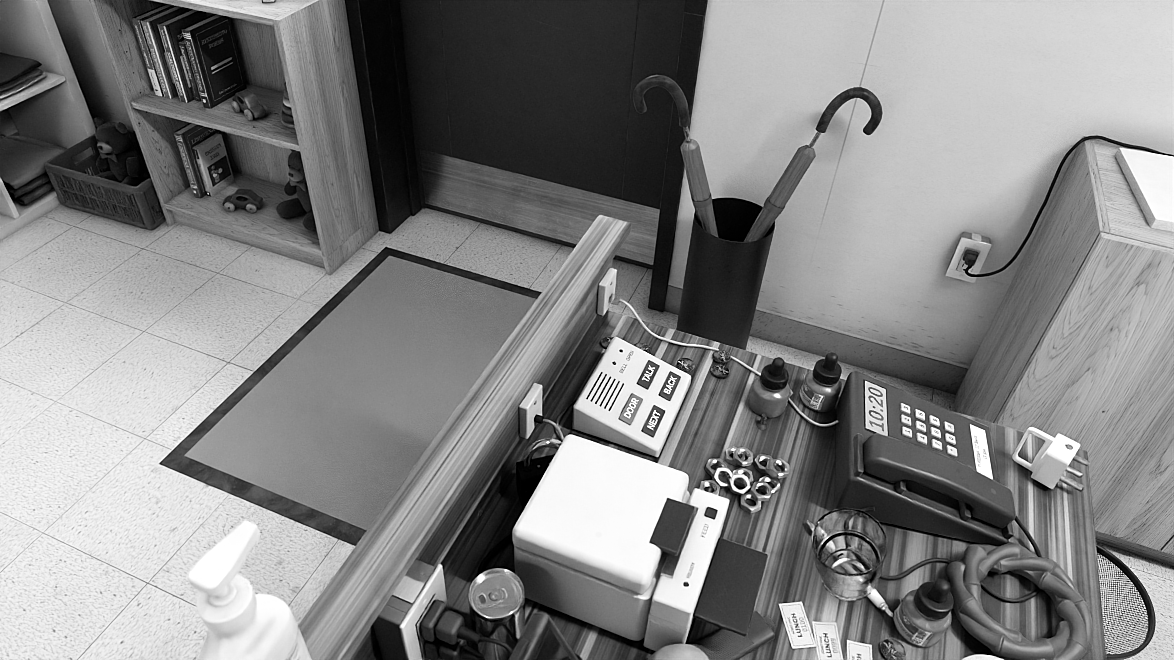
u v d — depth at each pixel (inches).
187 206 101.96
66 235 101.94
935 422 40.16
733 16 71.59
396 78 95.64
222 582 18.76
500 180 101.65
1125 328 57.87
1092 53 62.49
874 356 88.04
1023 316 68.60
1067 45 62.84
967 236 74.90
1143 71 61.86
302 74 82.79
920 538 37.00
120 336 88.14
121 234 102.61
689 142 71.45
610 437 40.17
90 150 109.85
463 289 96.70
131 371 84.16
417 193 107.74
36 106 108.53
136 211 101.94
